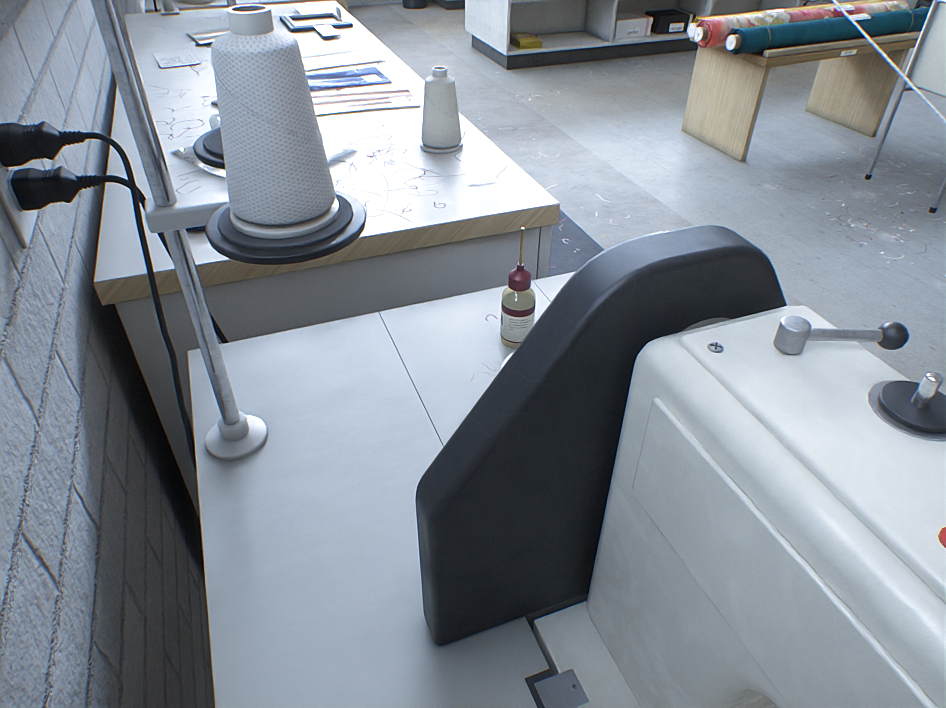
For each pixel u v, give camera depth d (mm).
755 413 258
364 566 475
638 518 342
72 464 565
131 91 389
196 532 1097
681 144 3205
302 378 638
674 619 330
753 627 264
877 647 207
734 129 3024
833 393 263
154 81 1260
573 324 306
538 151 3123
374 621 442
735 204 2686
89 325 726
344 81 1258
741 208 2658
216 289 763
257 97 336
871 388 264
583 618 445
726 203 2693
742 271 320
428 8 5667
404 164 951
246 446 560
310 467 549
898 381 264
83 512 564
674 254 305
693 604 309
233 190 370
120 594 613
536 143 3204
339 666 418
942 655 191
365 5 5750
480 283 896
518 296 678
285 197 365
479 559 382
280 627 438
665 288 307
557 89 3886
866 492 224
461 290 891
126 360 871
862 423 250
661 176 2902
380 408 606
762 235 2479
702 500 278
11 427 457
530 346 325
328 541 492
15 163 542
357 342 684
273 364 655
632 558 359
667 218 2584
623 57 4440
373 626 439
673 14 4452
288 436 577
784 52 2757
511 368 331
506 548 386
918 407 252
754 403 259
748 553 257
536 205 849
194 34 1530
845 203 2700
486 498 351
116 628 579
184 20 1670
